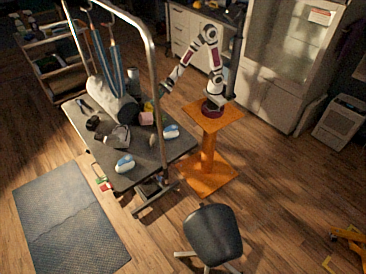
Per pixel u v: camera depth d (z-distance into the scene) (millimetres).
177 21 3212
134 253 1706
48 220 1870
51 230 1813
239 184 2117
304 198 2013
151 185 1980
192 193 2056
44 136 2546
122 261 1659
